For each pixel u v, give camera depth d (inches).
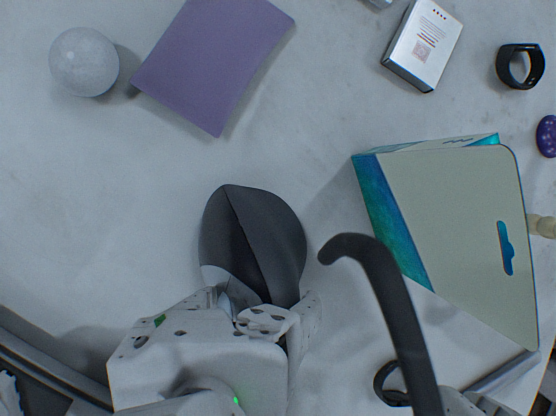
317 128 9.30
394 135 9.76
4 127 7.77
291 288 7.02
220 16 7.61
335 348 10.51
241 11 7.75
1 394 6.43
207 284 8.27
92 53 6.61
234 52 7.77
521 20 9.99
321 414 10.84
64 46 6.36
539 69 9.82
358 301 10.39
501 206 4.61
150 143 8.56
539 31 10.19
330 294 10.18
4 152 7.87
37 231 8.34
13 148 7.91
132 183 8.63
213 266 7.84
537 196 11.15
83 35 6.52
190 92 7.89
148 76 7.77
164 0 8.04
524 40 10.12
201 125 8.29
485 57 9.93
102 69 6.90
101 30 7.88
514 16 9.92
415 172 6.60
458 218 5.76
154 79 7.78
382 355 10.89
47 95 7.88
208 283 8.18
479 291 5.88
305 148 9.33
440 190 5.99
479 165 4.76
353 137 9.54
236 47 7.76
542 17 10.14
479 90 10.06
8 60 7.52
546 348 12.55
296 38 8.81
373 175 8.59
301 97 9.09
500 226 5.39
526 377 12.58
